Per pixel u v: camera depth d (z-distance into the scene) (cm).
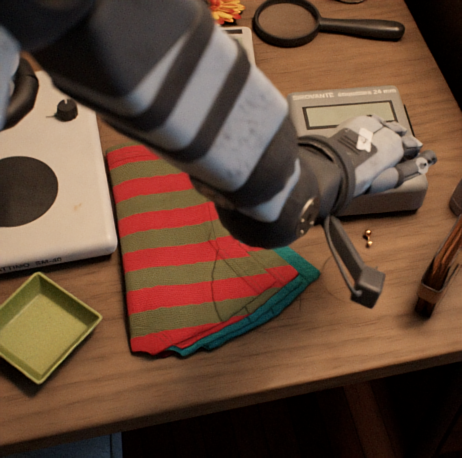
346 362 78.5
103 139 94.1
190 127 38.9
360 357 78.8
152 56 34.8
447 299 82.7
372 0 109.0
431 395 134.6
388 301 82.5
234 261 82.6
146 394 76.2
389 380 156.2
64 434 74.5
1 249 81.3
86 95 36.8
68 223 83.3
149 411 75.3
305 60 102.2
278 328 80.5
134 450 149.6
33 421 74.5
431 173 92.1
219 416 153.7
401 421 153.2
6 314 79.3
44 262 82.0
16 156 88.0
